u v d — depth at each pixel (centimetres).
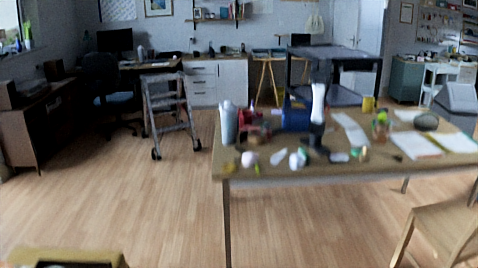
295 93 263.7
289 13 423.1
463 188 230.2
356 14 343.7
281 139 162.8
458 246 110.0
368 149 135.9
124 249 187.5
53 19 351.4
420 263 163.3
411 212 145.3
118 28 427.6
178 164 290.1
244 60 397.8
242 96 419.1
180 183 259.7
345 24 382.4
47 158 305.3
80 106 353.4
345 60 214.9
